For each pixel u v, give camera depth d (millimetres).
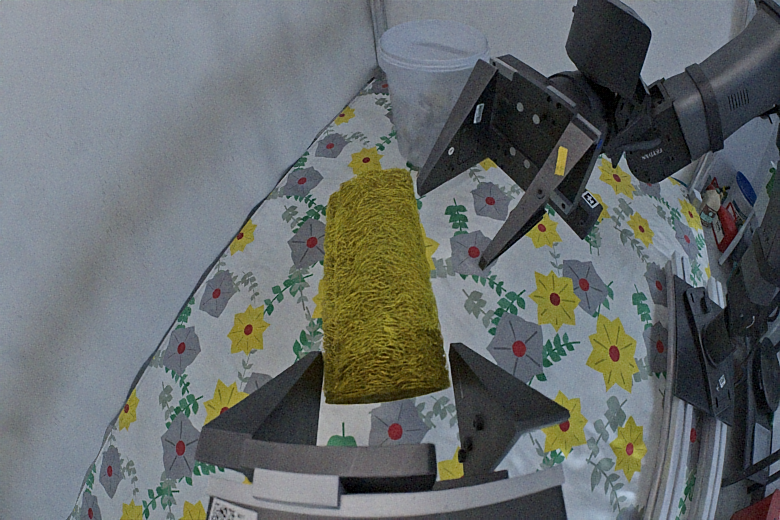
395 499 63
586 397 311
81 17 200
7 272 197
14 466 185
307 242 529
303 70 593
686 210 405
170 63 347
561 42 500
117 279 370
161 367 443
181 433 378
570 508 246
